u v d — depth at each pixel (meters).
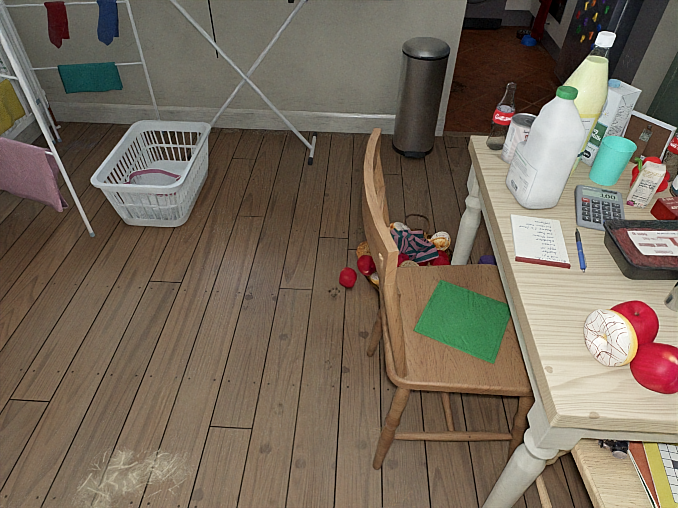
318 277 1.940
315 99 2.714
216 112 2.788
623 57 2.646
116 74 2.503
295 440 1.433
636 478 0.926
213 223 2.186
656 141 1.170
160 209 2.073
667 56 2.449
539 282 0.900
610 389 0.733
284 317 1.783
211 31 2.484
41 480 1.336
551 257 0.942
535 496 1.324
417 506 1.300
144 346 1.677
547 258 0.939
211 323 1.757
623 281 0.905
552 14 3.672
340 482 1.344
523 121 1.153
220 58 2.580
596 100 1.001
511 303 1.035
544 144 0.960
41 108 2.627
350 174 2.503
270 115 2.783
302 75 2.621
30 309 1.793
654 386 0.694
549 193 1.034
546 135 0.950
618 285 0.897
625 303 0.778
